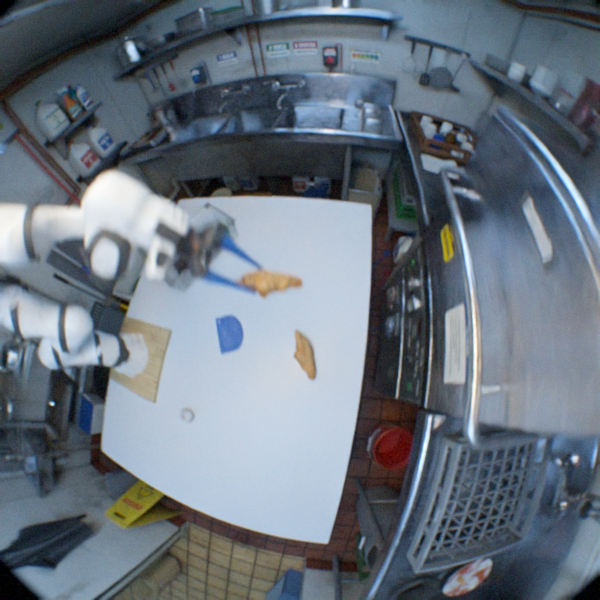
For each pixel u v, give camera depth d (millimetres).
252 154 1221
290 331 694
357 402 590
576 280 142
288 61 991
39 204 649
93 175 890
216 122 1428
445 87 860
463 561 192
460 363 418
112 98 859
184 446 544
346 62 949
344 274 762
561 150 179
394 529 361
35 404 610
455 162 980
